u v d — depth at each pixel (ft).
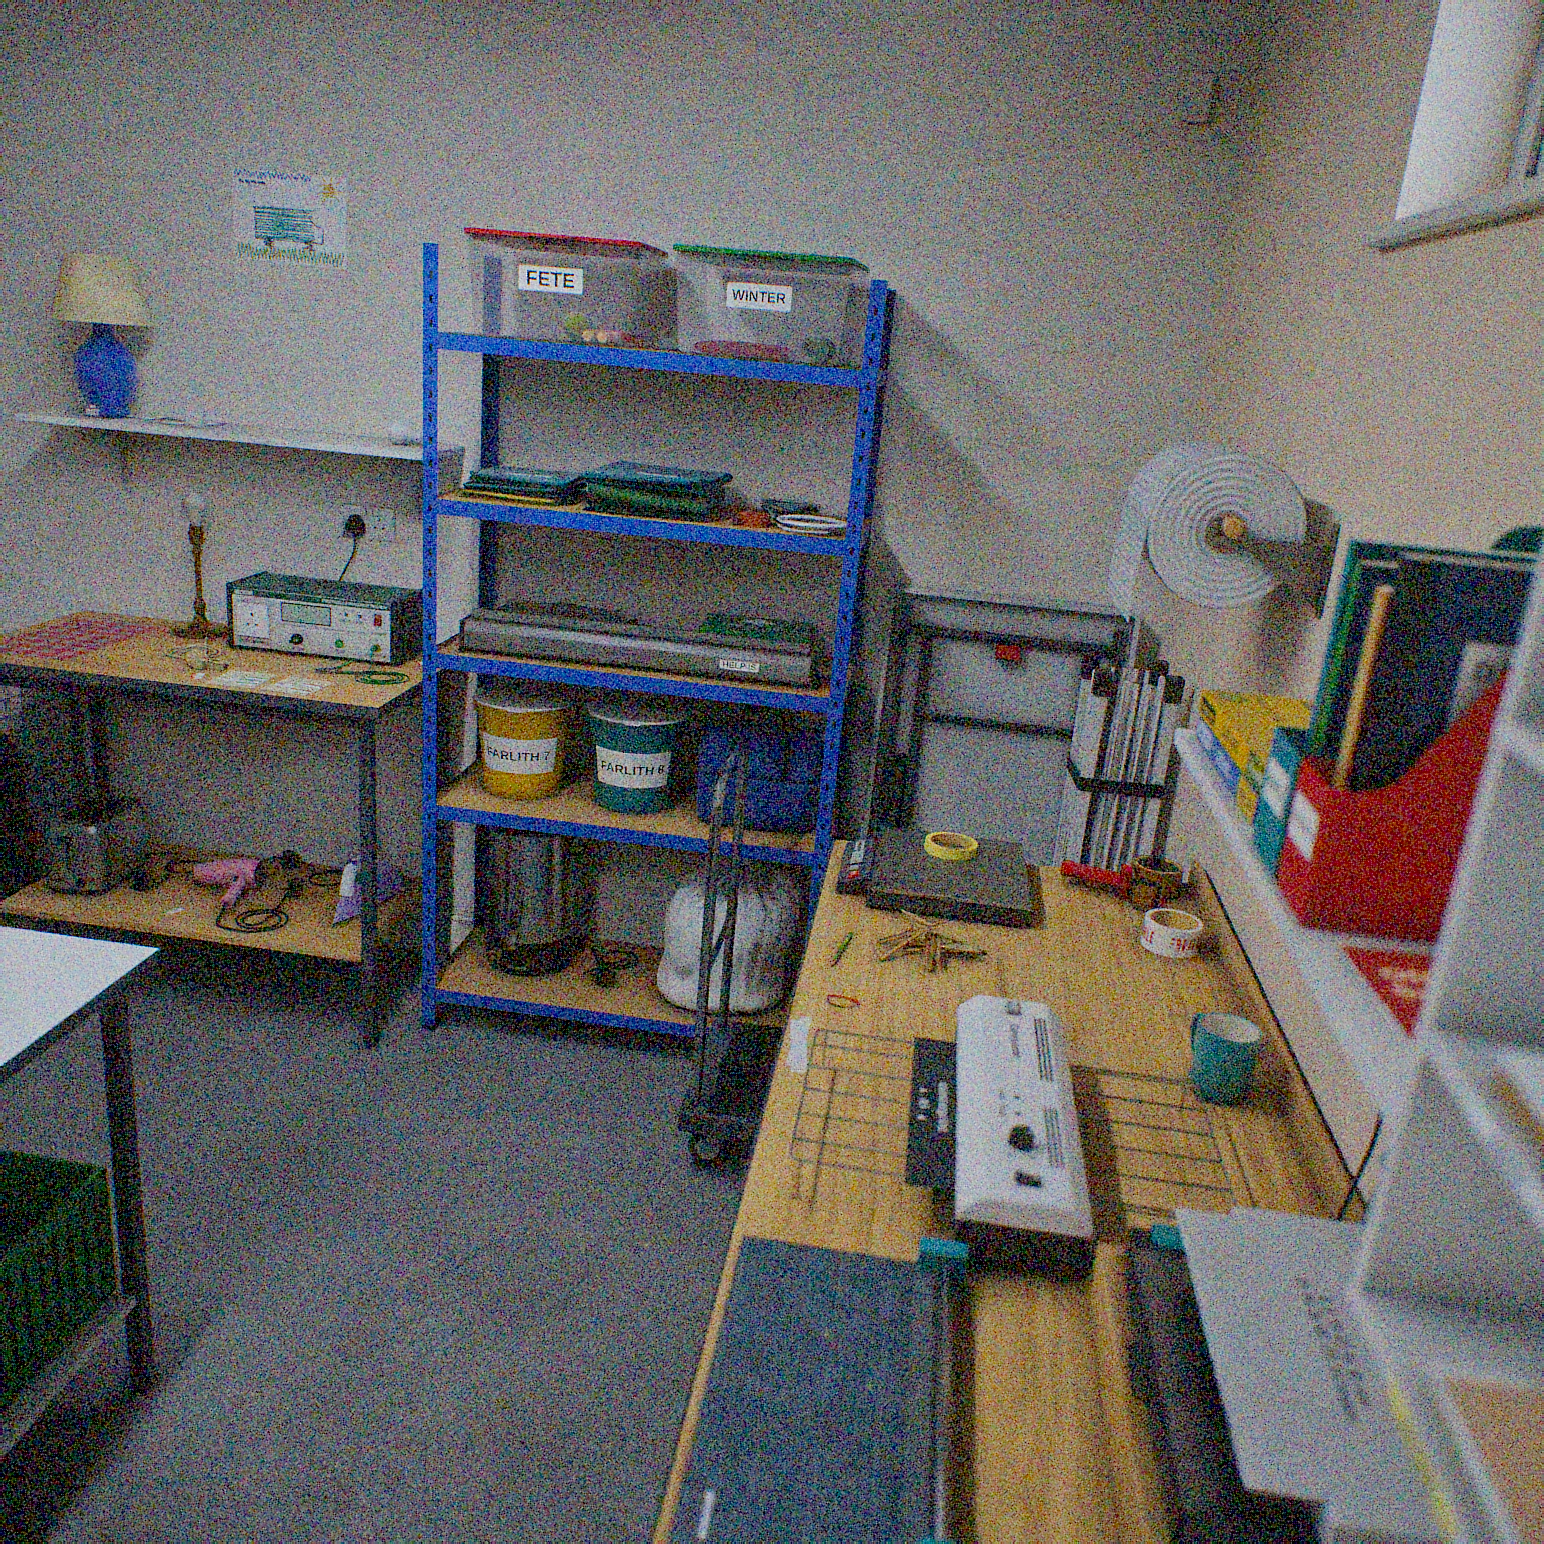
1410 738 3.346
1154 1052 6.170
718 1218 9.252
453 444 11.287
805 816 10.695
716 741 10.619
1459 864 3.365
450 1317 8.128
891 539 11.032
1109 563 10.855
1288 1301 3.767
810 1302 4.303
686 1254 8.863
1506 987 2.140
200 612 11.588
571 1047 11.268
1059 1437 3.911
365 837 10.425
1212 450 6.670
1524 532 3.690
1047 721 10.931
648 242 10.596
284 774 12.423
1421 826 3.349
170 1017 11.194
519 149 10.518
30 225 11.216
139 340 11.384
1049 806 11.037
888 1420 3.857
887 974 6.710
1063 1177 4.632
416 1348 7.863
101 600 12.148
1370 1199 4.148
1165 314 10.247
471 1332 8.023
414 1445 7.192
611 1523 6.826
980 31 9.845
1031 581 10.981
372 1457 7.094
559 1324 8.148
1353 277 6.625
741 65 10.127
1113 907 7.788
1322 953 3.321
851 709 11.327
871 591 11.183
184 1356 7.656
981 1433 3.900
